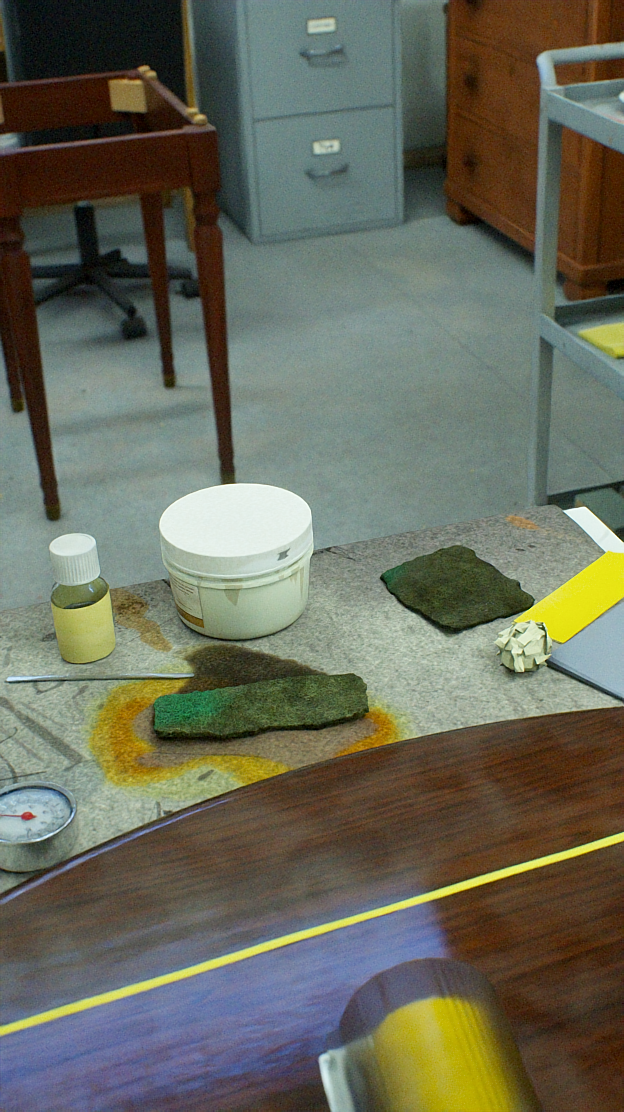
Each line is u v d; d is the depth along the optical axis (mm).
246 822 715
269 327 3572
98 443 3016
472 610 946
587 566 998
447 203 4275
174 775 816
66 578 892
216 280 2580
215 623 926
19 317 2504
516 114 3701
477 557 1007
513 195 3812
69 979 629
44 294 3599
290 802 727
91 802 799
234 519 936
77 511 2748
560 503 2426
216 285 2584
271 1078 577
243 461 2907
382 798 727
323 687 876
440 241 4119
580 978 616
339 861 687
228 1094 571
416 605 956
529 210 3734
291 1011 607
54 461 2948
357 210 4211
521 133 3694
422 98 4745
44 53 3137
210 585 906
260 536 914
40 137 3227
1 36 3709
